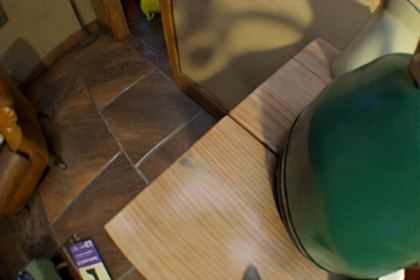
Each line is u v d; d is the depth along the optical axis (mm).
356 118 57
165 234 116
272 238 116
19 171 415
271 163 145
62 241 616
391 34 81
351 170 55
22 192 462
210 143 152
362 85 58
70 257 572
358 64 151
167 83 1149
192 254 110
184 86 1024
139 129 982
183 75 949
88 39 1483
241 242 115
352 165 54
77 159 873
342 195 56
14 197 404
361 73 63
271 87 185
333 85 87
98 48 1421
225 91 770
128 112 1036
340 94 73
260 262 107
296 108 174
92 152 902
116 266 617
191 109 1053
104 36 1547
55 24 1072
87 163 868
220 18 465
